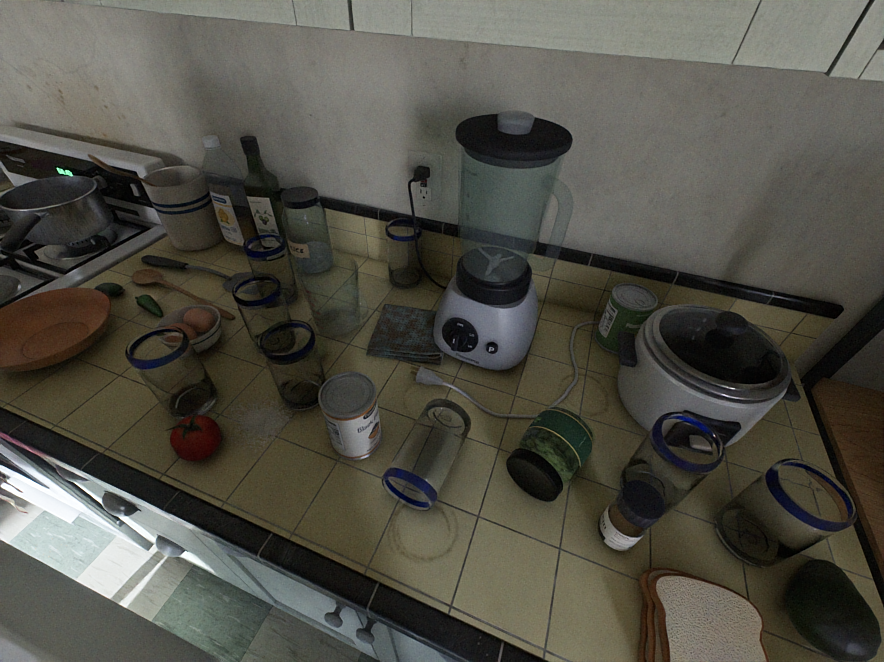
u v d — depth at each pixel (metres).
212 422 0.576
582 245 0.776
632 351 0.612
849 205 0.590
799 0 0.260
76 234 0.933
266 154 0.910
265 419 0.635
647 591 0.457
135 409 0.645
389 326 0.786
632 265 0.748
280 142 0.876
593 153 0.667
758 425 0.652
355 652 1.143
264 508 0.536
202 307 0.752
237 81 0.820
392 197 0.862
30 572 0.235
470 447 0.610
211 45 0.791
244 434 0.616
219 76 0.828
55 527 1.366
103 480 0.560
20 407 0.642
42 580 0.223
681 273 0.729
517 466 0.535
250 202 0.872
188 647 0.360
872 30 0.257
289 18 0.380
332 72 0.738
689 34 0.288
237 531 0.513
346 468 0.580
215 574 1.160
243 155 0.937
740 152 0.596
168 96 0.906
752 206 0.634
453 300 0.675
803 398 0.695
